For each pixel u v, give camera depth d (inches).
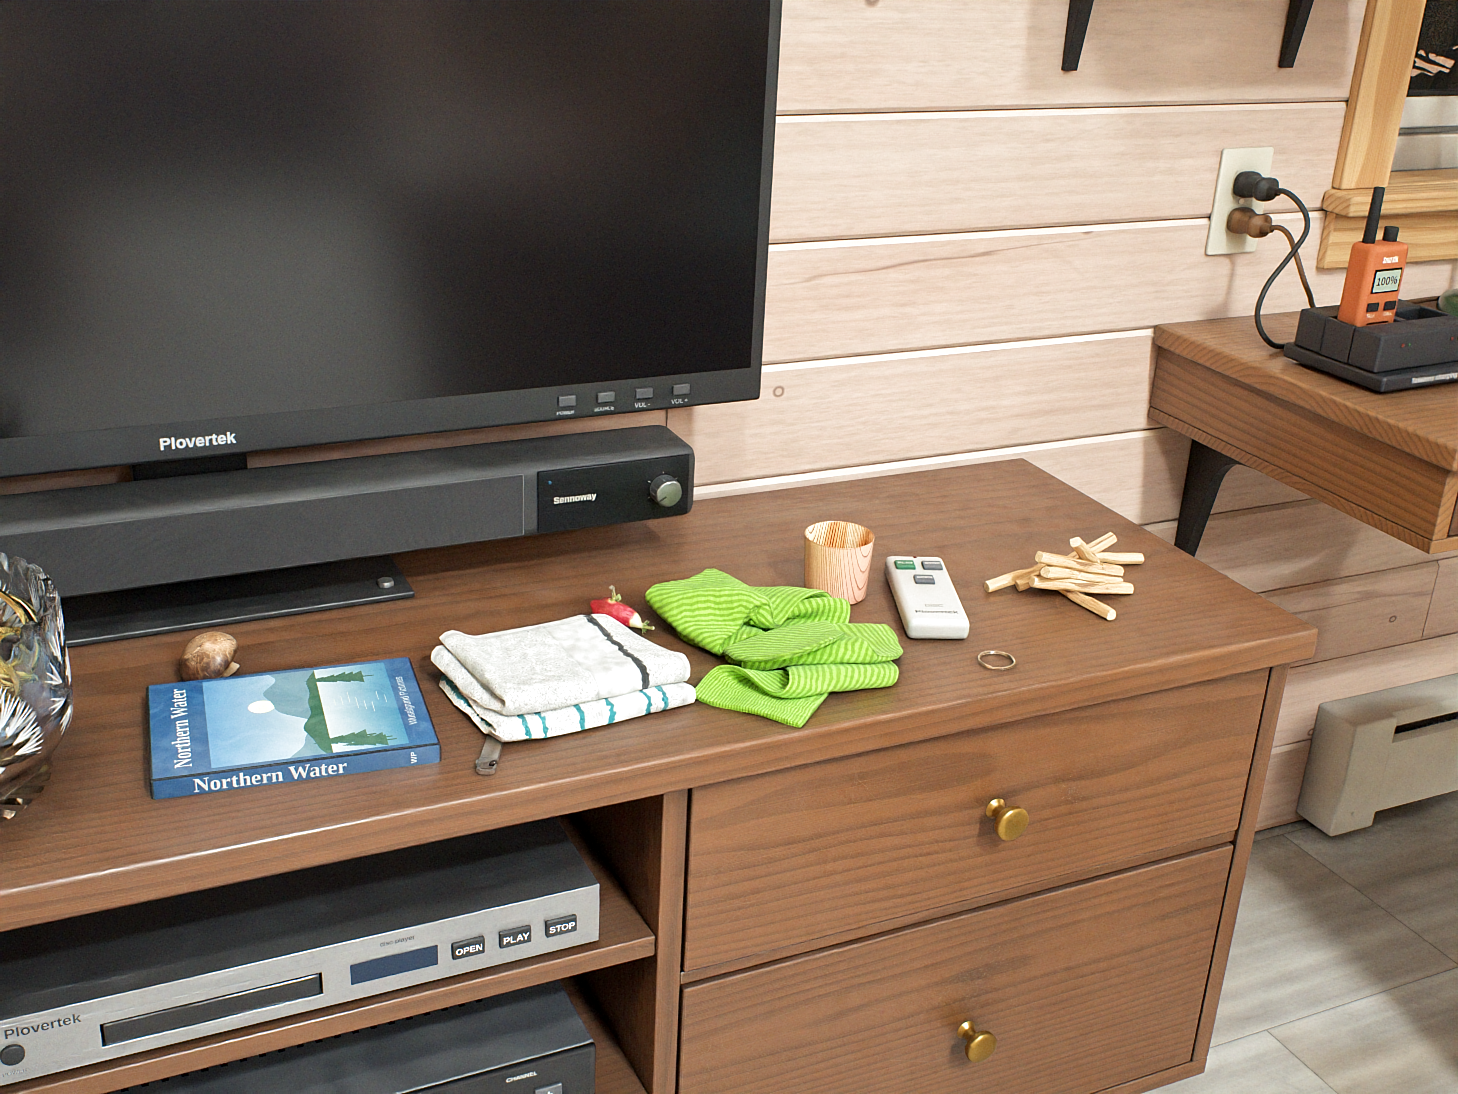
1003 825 50.76
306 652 49.57
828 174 60.61
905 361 65.34
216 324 48.04
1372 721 83.23
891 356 65.09
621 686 46.38
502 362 52.38
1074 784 53.03
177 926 44.01
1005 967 55.07
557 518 53.81
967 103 61.98
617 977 52.04
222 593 52.54
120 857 39.38
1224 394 67.25
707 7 50.73
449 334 51.25
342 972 44.05
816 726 46.83
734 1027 50.66
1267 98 68.05
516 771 43.83
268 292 48.33
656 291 53.74
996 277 65.66
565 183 50.97
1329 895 81.91
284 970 43.23
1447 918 80.56
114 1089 42.22
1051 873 54.23
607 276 52.79
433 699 47.25
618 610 51.56
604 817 51.09
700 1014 49.82
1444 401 61.44
